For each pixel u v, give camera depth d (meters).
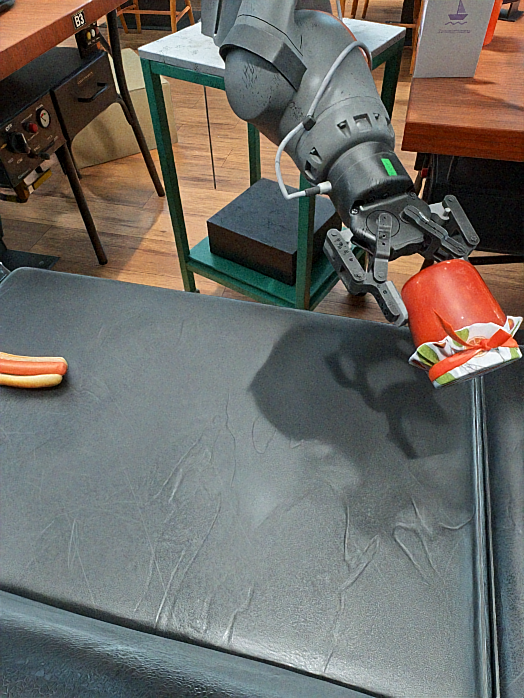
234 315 0.807
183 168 2.072
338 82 0.468
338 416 0.664
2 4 1.027
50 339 0.774
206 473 0.615
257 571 0.535
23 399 0.697
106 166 2.102
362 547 0.548
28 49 0.942
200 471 0.617
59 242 1.741
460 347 0.378
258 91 0.473
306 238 1.010
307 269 1.074
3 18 1.020
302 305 1.152
